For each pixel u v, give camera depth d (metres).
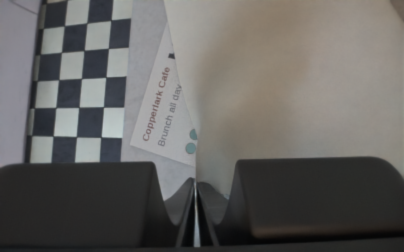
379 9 0.159
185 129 0.199
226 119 0.158
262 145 0.164
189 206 0.102
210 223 0.086
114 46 1.308
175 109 0.203
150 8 0.218
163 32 0.213
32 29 1.346
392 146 0.148
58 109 1.356
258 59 0.172
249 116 0.162
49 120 1.364
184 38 0.205
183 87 0.199
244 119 0.161
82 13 1.375
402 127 0.147
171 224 0.062
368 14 0.160
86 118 1.309
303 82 0.169
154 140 0.205
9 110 1.252
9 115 1.252
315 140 0.167
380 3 0.159
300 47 0.171
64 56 1.378
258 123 0.164
